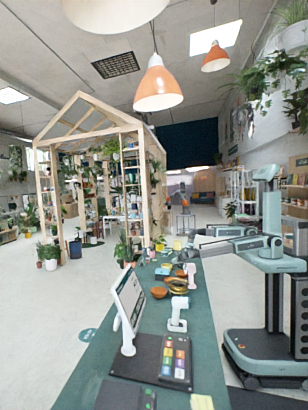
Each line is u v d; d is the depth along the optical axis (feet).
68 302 12.215
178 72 26.201
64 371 7.599
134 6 3.310
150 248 9.277
